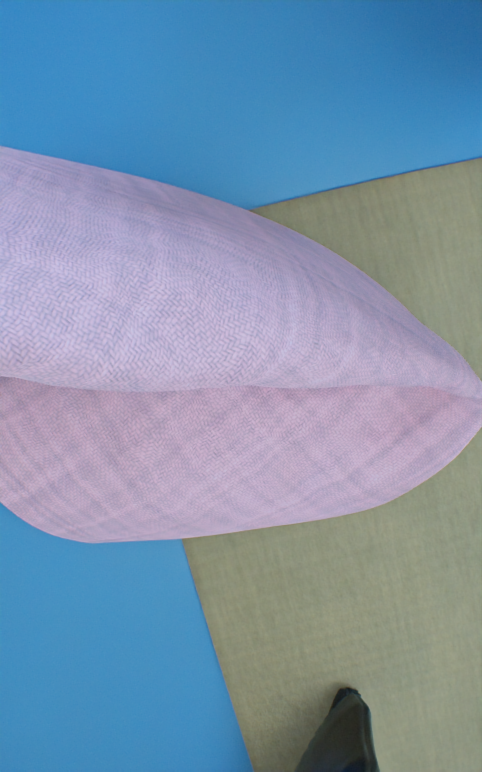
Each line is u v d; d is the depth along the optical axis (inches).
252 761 14.12
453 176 12.62
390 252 12.77
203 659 13.91
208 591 13.53
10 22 12.04
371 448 8.58
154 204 6.17
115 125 12.42
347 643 13.80
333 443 8.47
